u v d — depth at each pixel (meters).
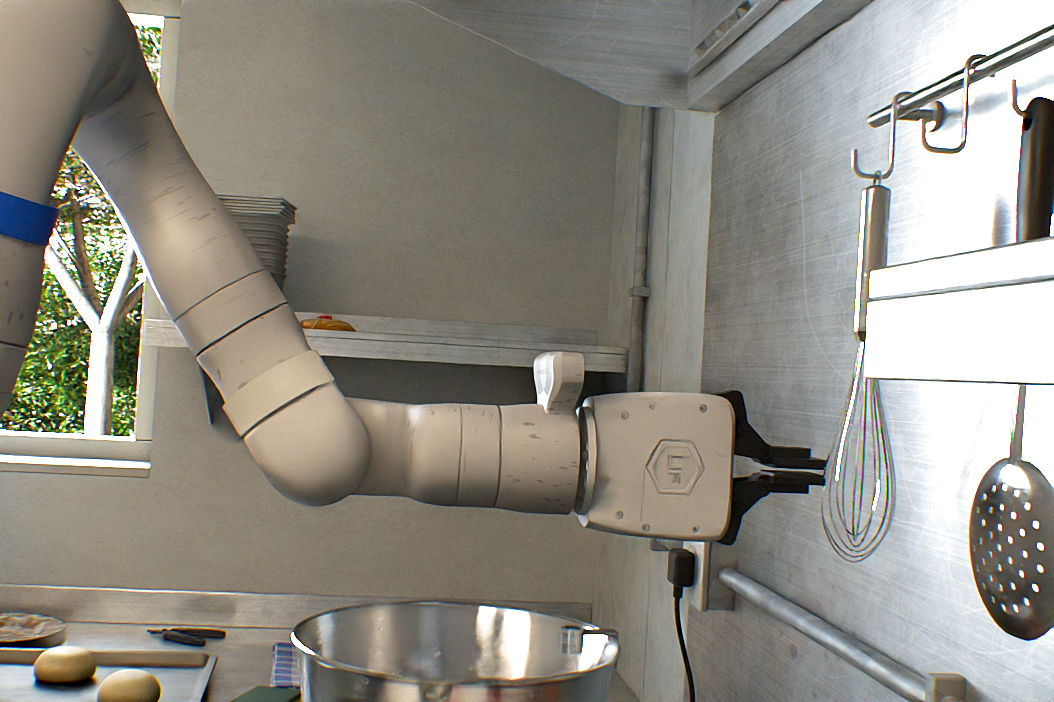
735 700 1.232
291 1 2.002
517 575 2.034
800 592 1.069
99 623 1.921
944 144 0.844
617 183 2.049
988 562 0.626
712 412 0.767
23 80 0.676
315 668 0.927
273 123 1.994
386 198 2.017
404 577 2.008
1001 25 0.772
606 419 0.759
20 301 0.697
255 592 1.967
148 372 2.076
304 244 1.997
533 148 2.053
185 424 1.965
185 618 1.943
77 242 5.865
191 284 0.713
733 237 1.341
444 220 2.029
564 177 2.059
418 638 1.141
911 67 0.905
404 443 0.760
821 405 1.047
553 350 1.776
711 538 0.767
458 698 0.874
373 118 2.017
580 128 2.065
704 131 1.505
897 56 0.931
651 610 1.628
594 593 2.031
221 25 1.986
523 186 2.049
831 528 1.008
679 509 0.762
